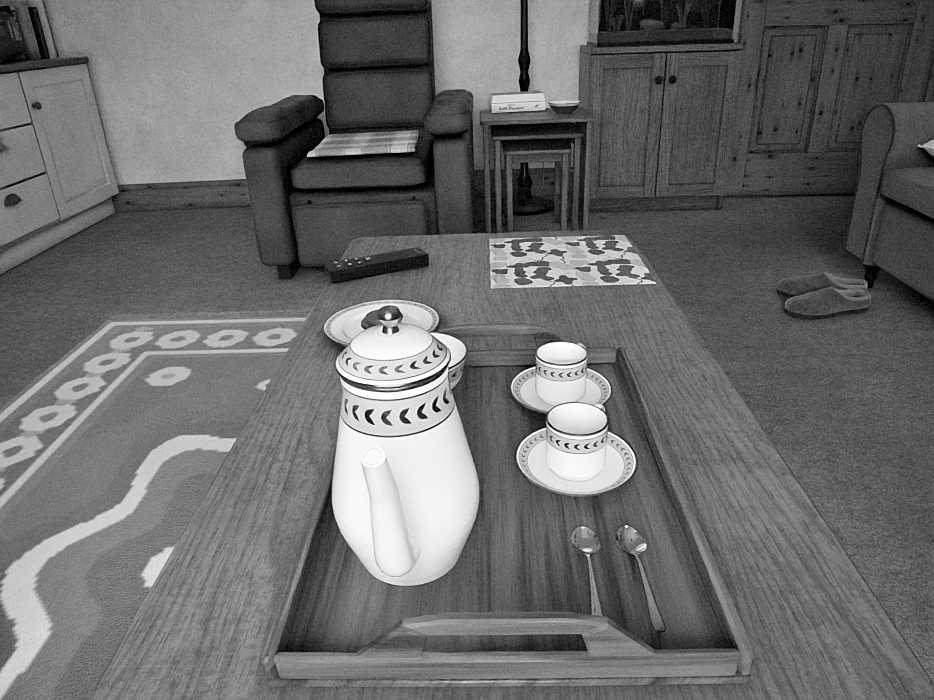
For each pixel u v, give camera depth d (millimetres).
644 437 696
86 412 1686
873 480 1327
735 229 2888
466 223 2362
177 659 476
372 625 491
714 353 1851
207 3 3193
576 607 499
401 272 1204
